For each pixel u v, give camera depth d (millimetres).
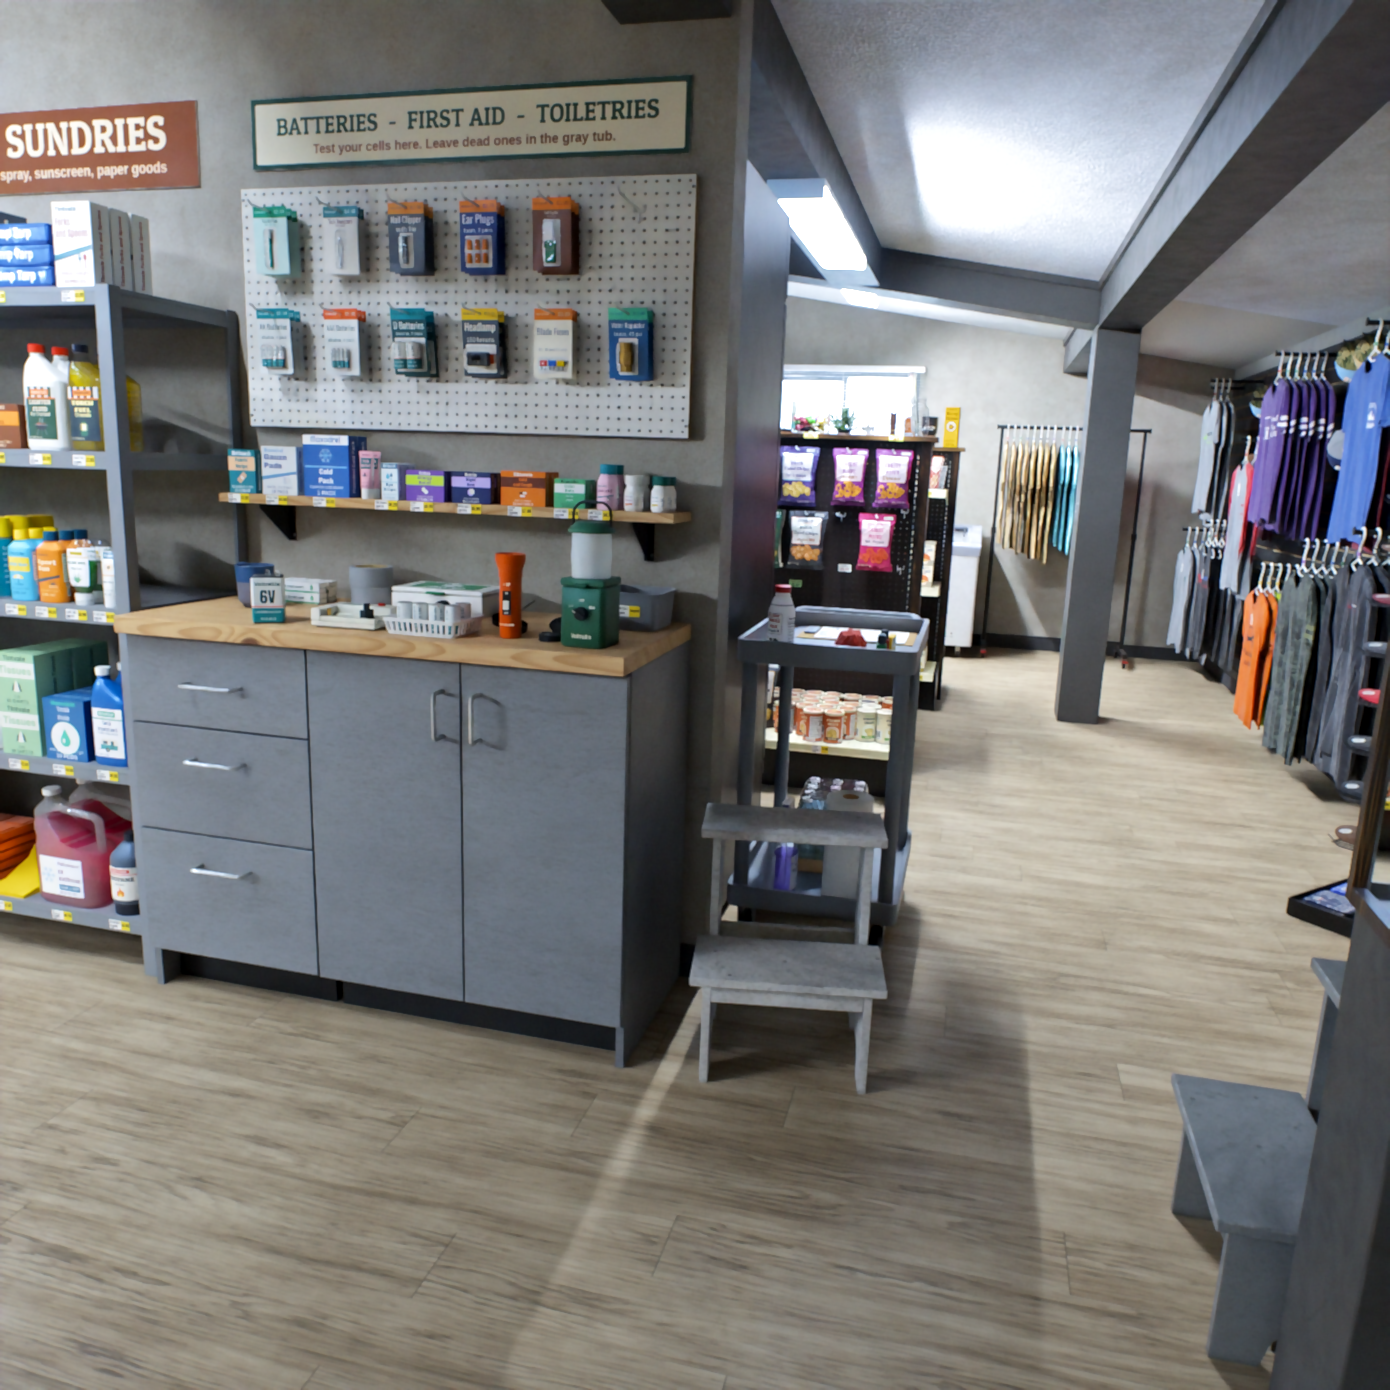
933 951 2907
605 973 2235
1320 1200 1329
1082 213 4030
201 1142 1989
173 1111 2078
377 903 2344
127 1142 1979
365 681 2246
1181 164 3106
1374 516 3969
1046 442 7722
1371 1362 1197
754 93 2721
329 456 2535
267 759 2345
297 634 2231
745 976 2189
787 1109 2165
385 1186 1890
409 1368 1511
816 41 2811
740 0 2249
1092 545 5490
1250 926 3141
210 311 2590
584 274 2417
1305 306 4881
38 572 2490
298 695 2294
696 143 2327
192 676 2353
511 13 2372
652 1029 2454
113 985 2554
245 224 2601
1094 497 5444
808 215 3754
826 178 3618
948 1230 1832
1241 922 3168
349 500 2533
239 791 2380
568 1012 2275
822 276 5570
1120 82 2687
